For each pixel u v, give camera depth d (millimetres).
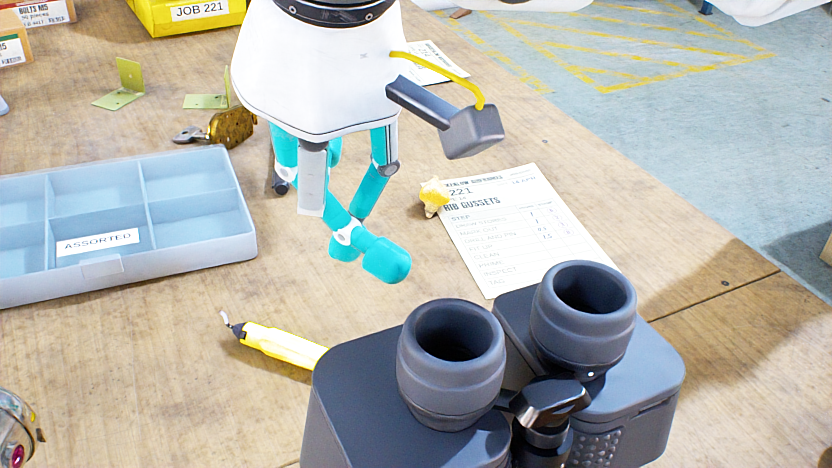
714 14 3846
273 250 734
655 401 318
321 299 680
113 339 627
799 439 580
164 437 550
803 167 2619
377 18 297
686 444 571
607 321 290
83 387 584
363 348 327
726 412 599
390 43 308
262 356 620
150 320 647
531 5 224
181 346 624
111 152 865
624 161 912
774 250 2211
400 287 699
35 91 976
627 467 347
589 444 315
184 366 607
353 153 894
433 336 301
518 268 730
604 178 878
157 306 662
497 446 288
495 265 732
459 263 733
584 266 318
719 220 2322
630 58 3321
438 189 784
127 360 609
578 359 301
